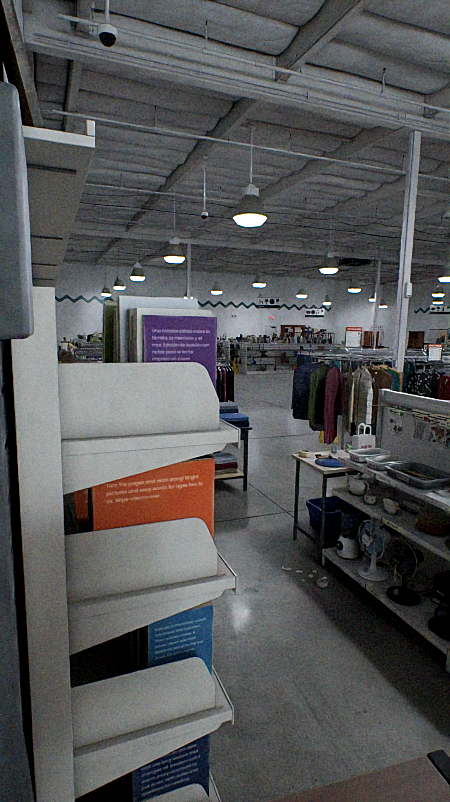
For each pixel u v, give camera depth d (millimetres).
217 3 4908
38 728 727
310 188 11222
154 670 844
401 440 3423
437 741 2097
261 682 2431
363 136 8006
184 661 864
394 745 2073
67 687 734
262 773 1932
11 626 255
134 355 844
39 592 695
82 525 1004
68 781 759
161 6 4896
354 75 6250
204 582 835
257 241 17601
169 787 898
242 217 7659
